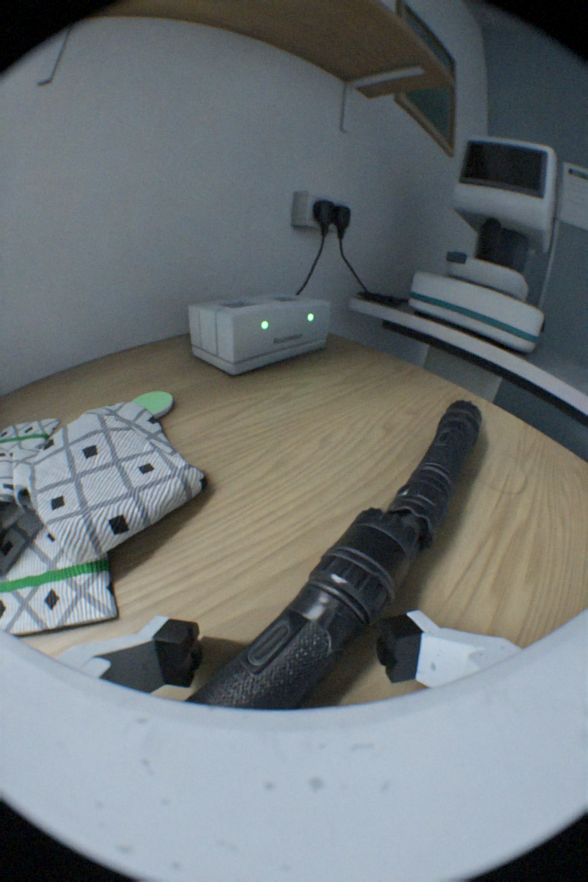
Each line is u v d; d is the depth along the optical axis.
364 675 0.073
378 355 0.345
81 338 0.278
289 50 0.142
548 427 1.012
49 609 0.067
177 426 0.185
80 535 0.083
